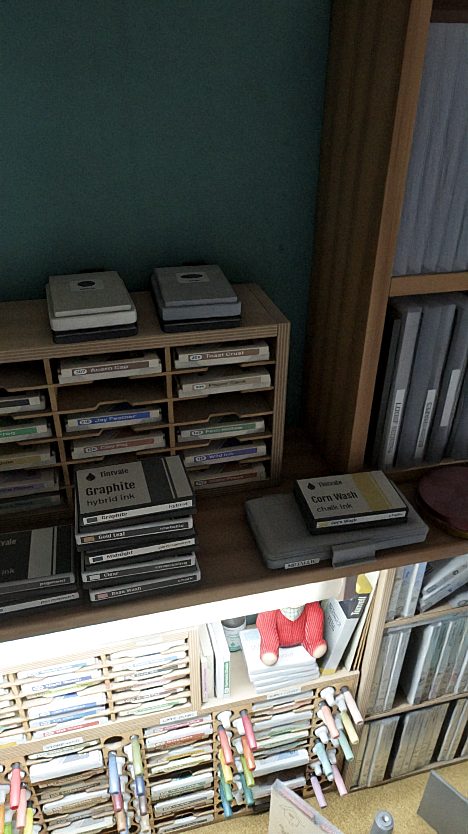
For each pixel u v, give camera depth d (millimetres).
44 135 540
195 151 578
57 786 833
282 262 659
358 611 799
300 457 713
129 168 572
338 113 554
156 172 579
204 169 589
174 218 606
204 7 520
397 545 580
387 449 643
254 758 918
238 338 557
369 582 788
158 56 530
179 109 556
